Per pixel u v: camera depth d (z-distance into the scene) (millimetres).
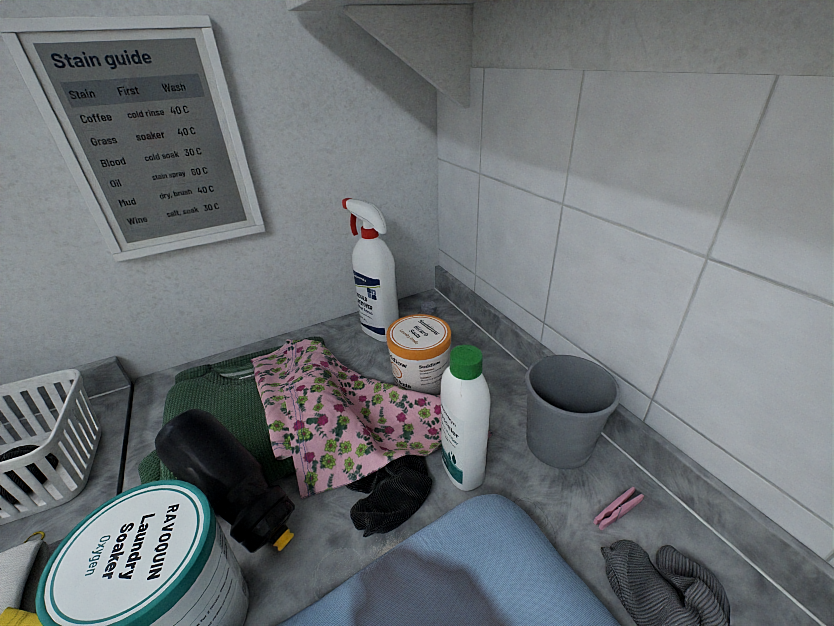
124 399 703
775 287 362
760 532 426
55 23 484
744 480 438
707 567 443
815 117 307
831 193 311
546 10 495
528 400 540
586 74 469
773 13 314
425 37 596
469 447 478
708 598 387
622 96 438
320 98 672
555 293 622
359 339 819
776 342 374
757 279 373
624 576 419
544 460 555
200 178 633
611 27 430
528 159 591
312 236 779
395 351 618
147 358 745
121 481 576
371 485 534
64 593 312
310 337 809
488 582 407
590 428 495
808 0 295
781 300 361
